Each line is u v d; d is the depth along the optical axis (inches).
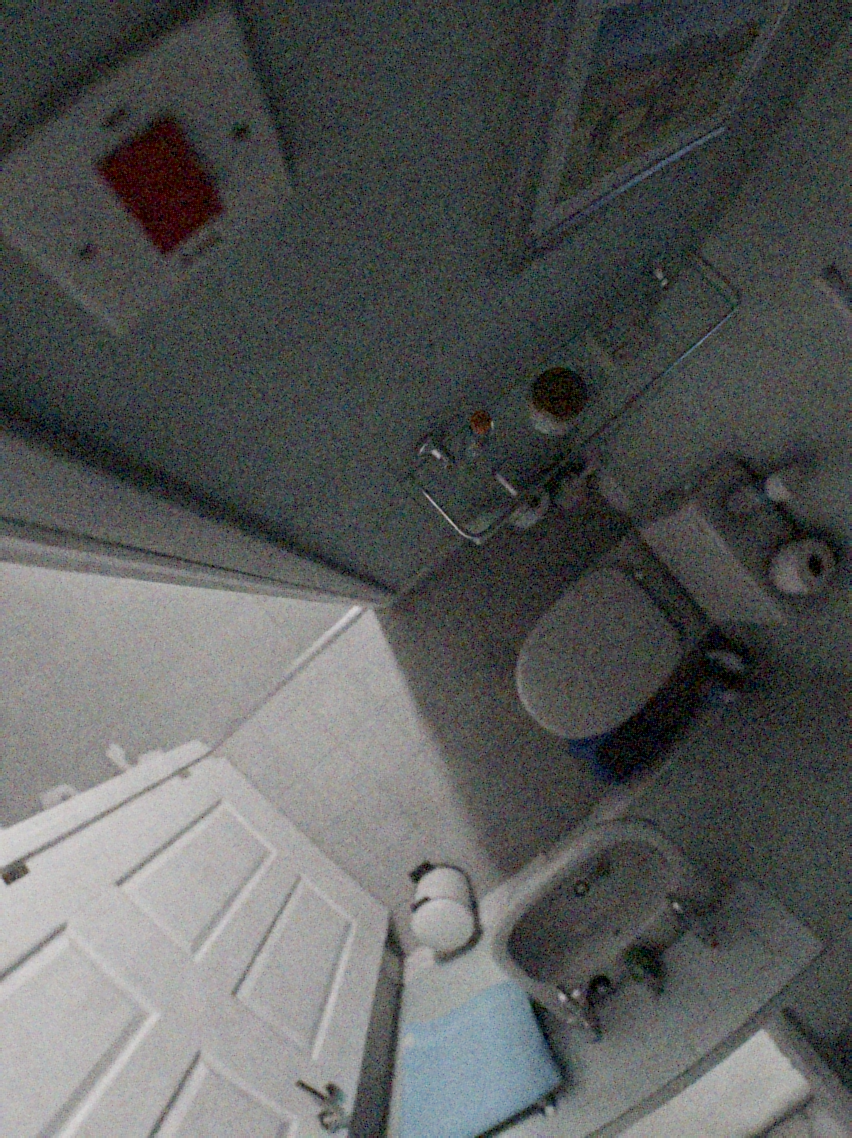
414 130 7.36
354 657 71.75
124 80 3.50
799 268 24.42
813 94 15.73
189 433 10.28
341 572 30.59
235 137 5.06
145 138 4.17
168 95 4.00
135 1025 27.03
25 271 4.75
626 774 64.39
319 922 54.82
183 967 34.98
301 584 25.85
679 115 11.58
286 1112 28.66
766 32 9.45
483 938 60.81
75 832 39.41
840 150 16.99
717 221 26.55
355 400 15.02
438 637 71.96
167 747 70.70
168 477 10.94
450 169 8.90
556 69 7.10
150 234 5.23
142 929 35.12
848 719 43.71
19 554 8.18
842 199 18.97
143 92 3.77
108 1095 20.57
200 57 3.83
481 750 70.85
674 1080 25.85
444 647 71.87
